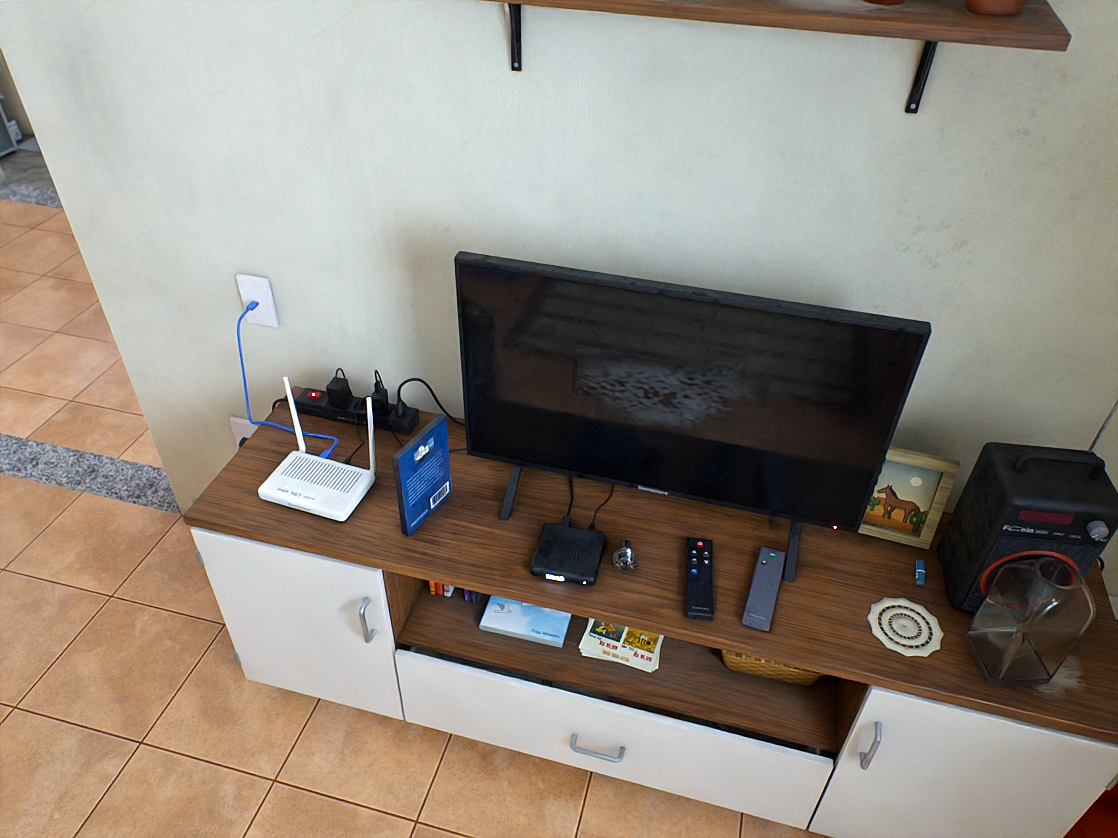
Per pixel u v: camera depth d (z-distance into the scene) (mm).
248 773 1784
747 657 1546
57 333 3029
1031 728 1279
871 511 1523
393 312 1707
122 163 1656
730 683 1582
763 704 1550
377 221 1581
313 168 1547
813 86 1235
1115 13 1090
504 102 1373
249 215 1652
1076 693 1294
